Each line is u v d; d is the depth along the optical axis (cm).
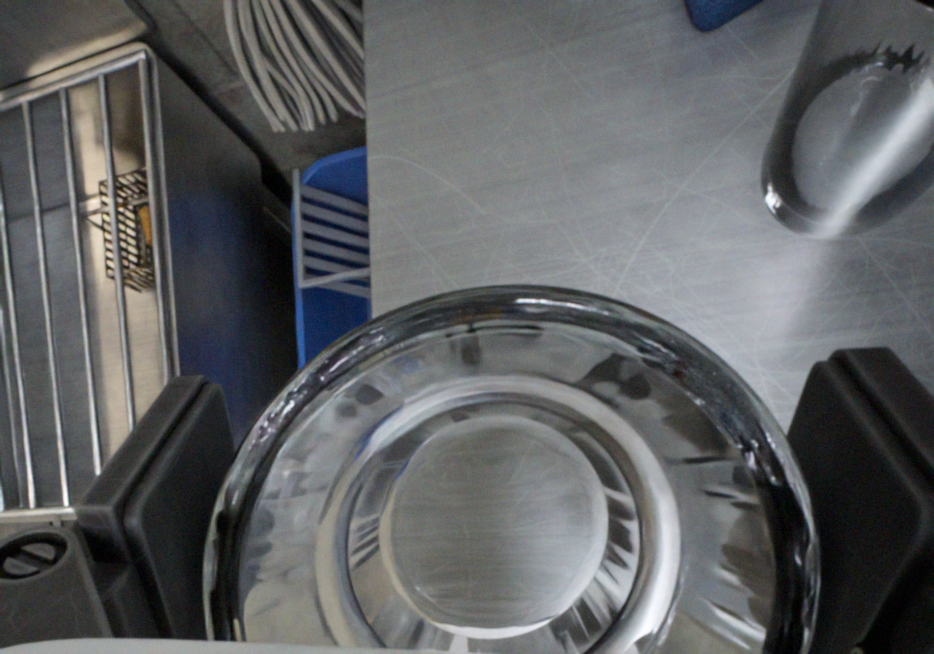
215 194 89.9
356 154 94.3
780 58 28.8
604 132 31.5
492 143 33.2
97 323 114.9
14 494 125.9
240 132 100.2
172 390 10.9
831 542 8.6
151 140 78.7
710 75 29.7
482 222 34.0
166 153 80.0
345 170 97.6
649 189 31.2
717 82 29.7
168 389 10.9
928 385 28.7
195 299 86.1
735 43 29.2
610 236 32.1
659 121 30.7
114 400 116.1
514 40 32.2
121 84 83.9
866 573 7.8
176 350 82.8
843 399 8.5
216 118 90.1
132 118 90.8
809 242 29.4
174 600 10.0
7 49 79.0
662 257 31.4
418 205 34.9
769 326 30.4
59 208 113.8
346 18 71.4
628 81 30.8
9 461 124.7
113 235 82.1
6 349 122.6
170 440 10.0
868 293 29.0
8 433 124.4
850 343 29.5
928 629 7.0
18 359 90.2
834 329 29.6
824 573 8.8
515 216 33.4
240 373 96.8
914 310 28.5
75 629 7.4
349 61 71.2
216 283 90.6
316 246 99.5
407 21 33.7
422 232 35.1
